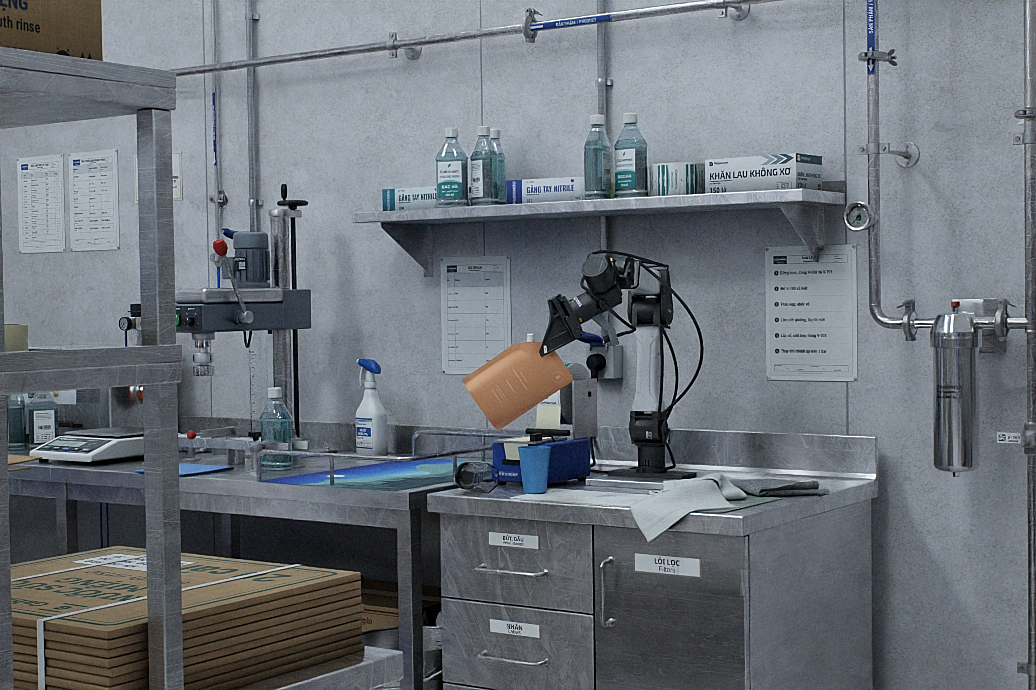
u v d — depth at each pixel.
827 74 3.773
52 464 4.301
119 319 5.170
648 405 3.625
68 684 1.908
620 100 4.092
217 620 2.012
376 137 4.546
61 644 1.917
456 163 4.141
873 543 3.750
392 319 4.536
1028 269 3.313
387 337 4.549
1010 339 3.552
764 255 3.881
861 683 3.622
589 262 3.352
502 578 3.468
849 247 3.754
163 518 1.882
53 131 5.318
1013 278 3.544
